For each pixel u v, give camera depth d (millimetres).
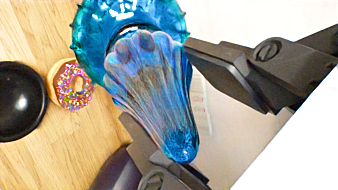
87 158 676
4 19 493
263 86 97
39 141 573
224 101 529
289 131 62
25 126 492
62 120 609
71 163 642
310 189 51
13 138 466
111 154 738
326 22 374
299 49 85
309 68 78
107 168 657
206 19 469
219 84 129
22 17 516
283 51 88
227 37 464
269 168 60
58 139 607
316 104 62
